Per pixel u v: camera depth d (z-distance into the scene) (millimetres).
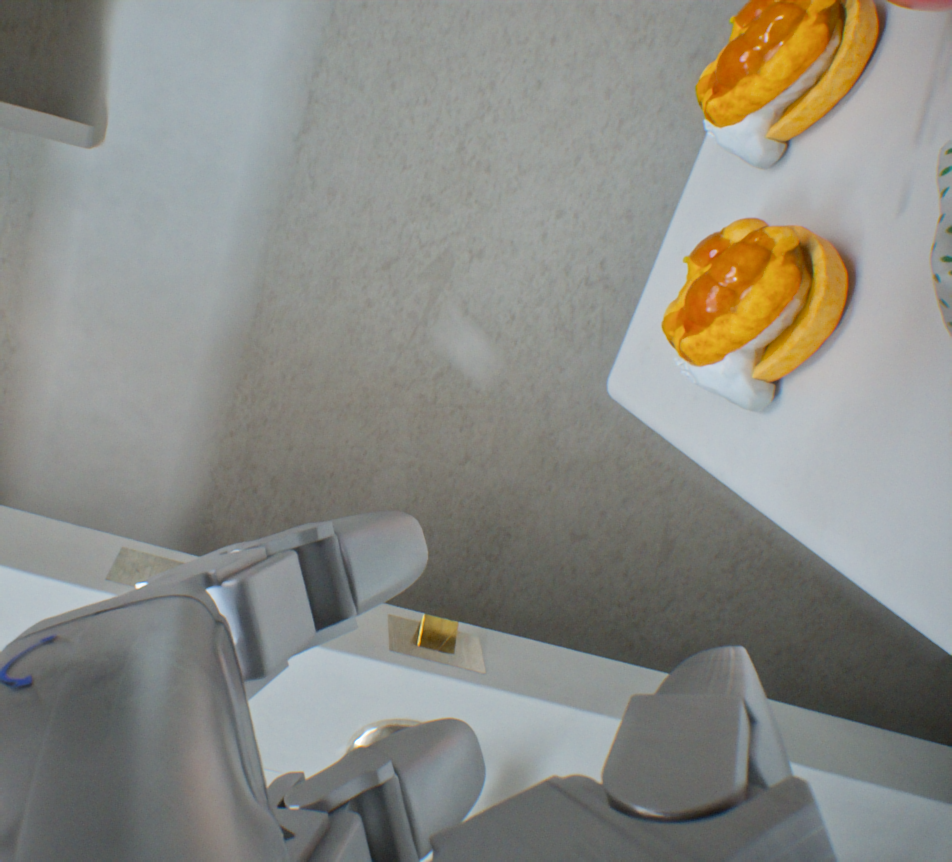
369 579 157
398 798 147
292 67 489
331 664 343
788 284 274
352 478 575
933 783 366
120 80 493
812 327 274
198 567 135
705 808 66
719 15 473
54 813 55
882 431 249
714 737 77
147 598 98
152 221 520
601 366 543
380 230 519
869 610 598
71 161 510
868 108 299
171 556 369
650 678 381
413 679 344
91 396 560
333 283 531
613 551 588
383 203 513
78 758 61
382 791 147
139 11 481
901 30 293
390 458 569
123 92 495
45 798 57
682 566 590
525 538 586
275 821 77
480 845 68
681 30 476
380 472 573
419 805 147
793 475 284
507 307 532
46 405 563
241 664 123
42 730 65
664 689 96
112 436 569
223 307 537
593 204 510
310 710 359
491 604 605
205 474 577
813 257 279
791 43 302
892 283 262
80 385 557
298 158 506
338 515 584
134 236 524
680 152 498
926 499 226
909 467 235
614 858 62
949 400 228
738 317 284
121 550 363
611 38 479
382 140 501
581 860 63
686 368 327
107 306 539
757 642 609
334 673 346
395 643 354
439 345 542
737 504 573
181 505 585
